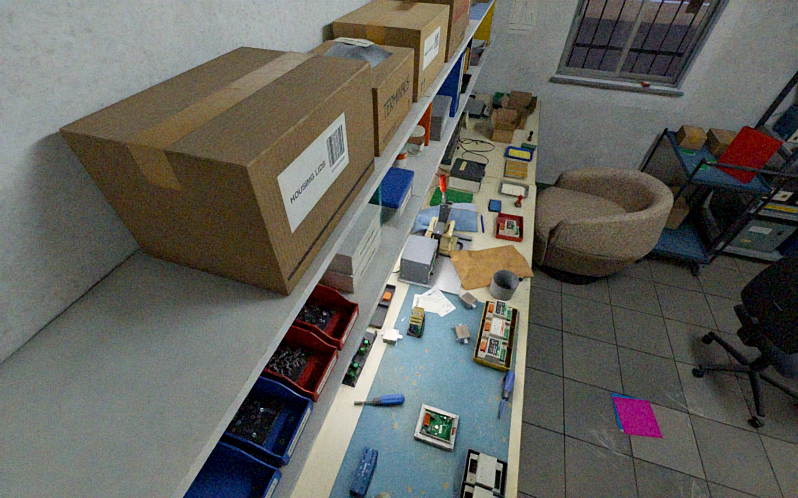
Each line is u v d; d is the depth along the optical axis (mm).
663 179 3103
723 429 1917
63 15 383
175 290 473
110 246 490
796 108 2393
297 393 700
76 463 327
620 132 2956
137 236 486
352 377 1146
